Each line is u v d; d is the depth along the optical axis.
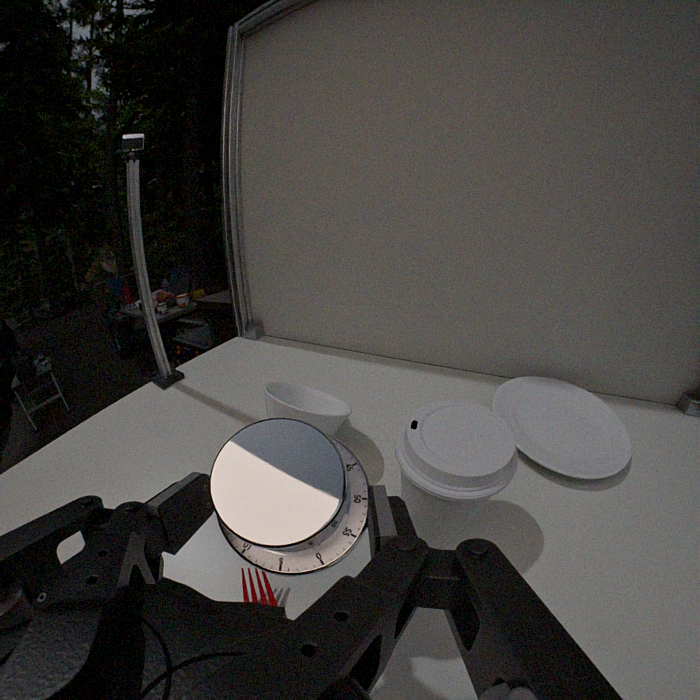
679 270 0.219
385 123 0.369
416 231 0.436
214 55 3.186
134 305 2.078
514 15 0.167
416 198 0.411
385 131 0.376
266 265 0.606
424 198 0.406
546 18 0.148
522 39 0.188
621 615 0.073
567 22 0.136
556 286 0.361
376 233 0.469
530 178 0.311
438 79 0.290
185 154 4.329
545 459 0.243
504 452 0.142
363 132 0.392
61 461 0.217
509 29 0.186
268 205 0.538
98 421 0.320
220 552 0.177
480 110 0.292
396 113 0.352
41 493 0.159
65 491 0.178
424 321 0.497
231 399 0.418
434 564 0.051
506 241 0.375
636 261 0.265
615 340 0.331
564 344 0.387
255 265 0.621
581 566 0.127
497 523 0.200
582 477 0.200
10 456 0.846
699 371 0.235
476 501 0.137
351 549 0.086
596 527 0.156
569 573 0.126
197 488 0.087
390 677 0.085
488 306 0.432
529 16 0.158
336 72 0.345
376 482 0.268
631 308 0.297
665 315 0.259
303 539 0.069
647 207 0.219
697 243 0.183
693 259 0.196
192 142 4.247
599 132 0.212
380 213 0.450
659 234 0.223
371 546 0.073
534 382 0.402
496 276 0.406
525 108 0.256
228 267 0.611
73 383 1.969
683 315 0.236
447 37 0.237
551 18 0.144
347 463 0.116
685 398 0.256
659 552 0.099
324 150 0.436
